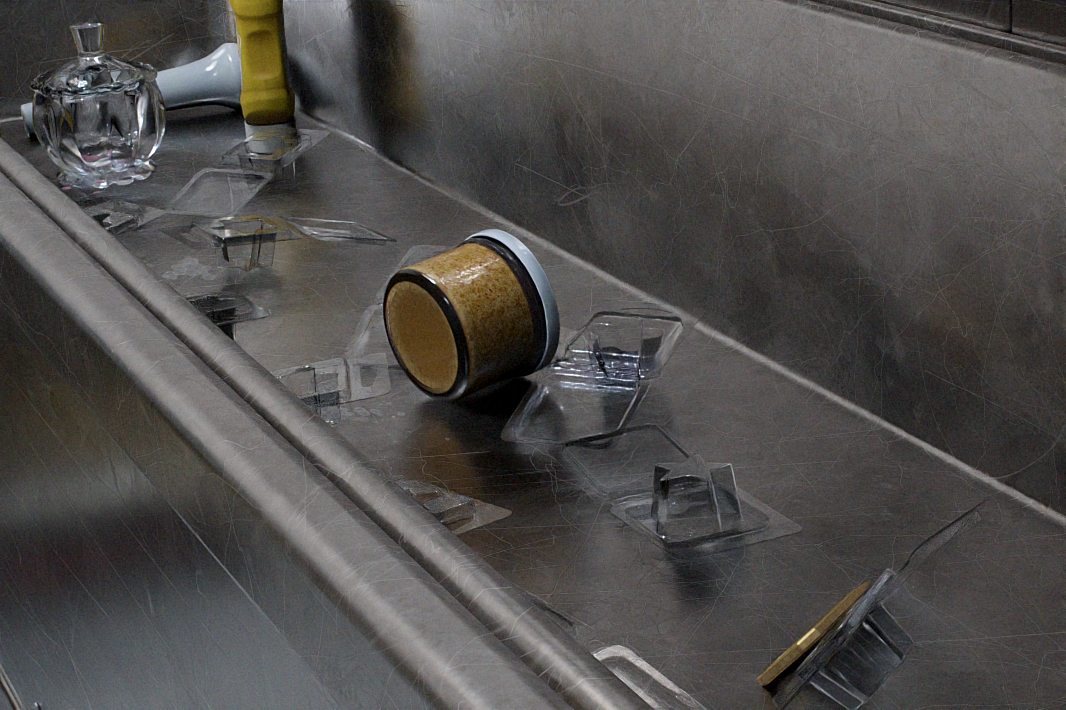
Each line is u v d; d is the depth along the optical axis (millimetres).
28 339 774
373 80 1653
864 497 1002
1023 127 931
